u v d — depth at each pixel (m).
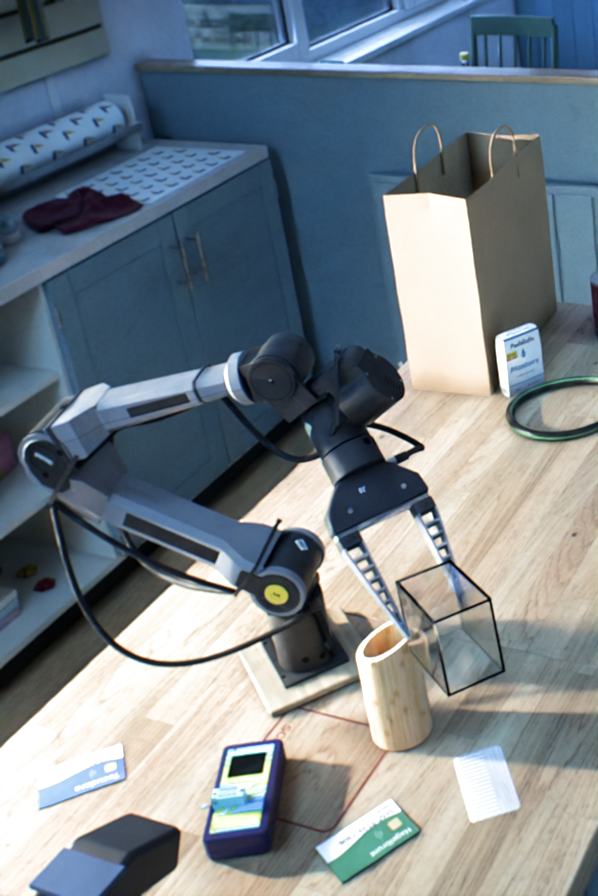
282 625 1.358
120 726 1.360
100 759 1.315
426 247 1.910
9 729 2.663
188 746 1.325
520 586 1.532
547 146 3.185
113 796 1.268
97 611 3.013
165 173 3.231
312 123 3.427
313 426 1.264
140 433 3.039
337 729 1.331
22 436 2.957
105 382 2.912
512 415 1.891
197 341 3.205
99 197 3.047
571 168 3.186
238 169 3.307
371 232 3.509
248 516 1.717
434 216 1.886
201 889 1.156
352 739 1.316
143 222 2.985
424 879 1.148
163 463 3.127
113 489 1.337
